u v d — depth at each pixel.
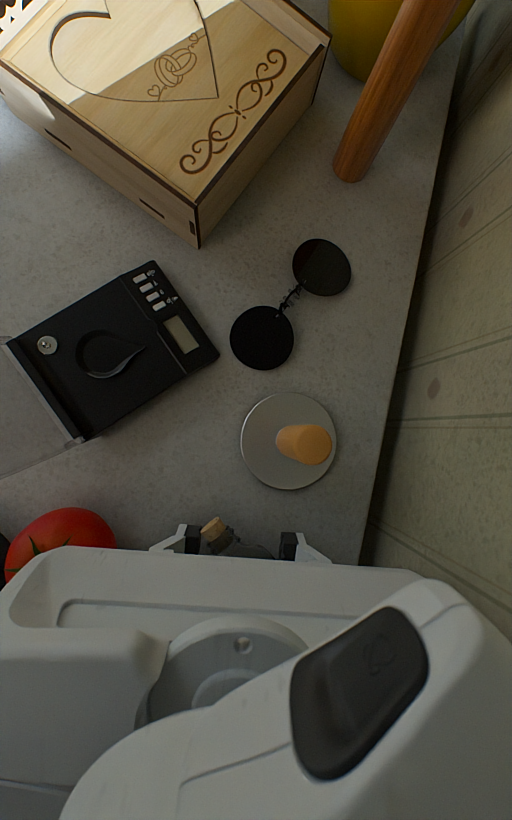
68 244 0.245
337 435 0.261
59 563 0.163
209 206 0.228
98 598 0.146
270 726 0.070
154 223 0.254
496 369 0.192
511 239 0.205
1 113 0.245
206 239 0.258
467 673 0.060
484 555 0.171
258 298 0.260
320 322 0.265
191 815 0.061
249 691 0.079
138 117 0.219
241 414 0.253
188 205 0.209
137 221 0.252
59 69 0.218
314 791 0.058
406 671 0.064
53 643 0.112
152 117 0.220
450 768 0.058
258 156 0.248
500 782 0.061
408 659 0.066
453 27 0.238
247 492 0.250
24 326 0.239
